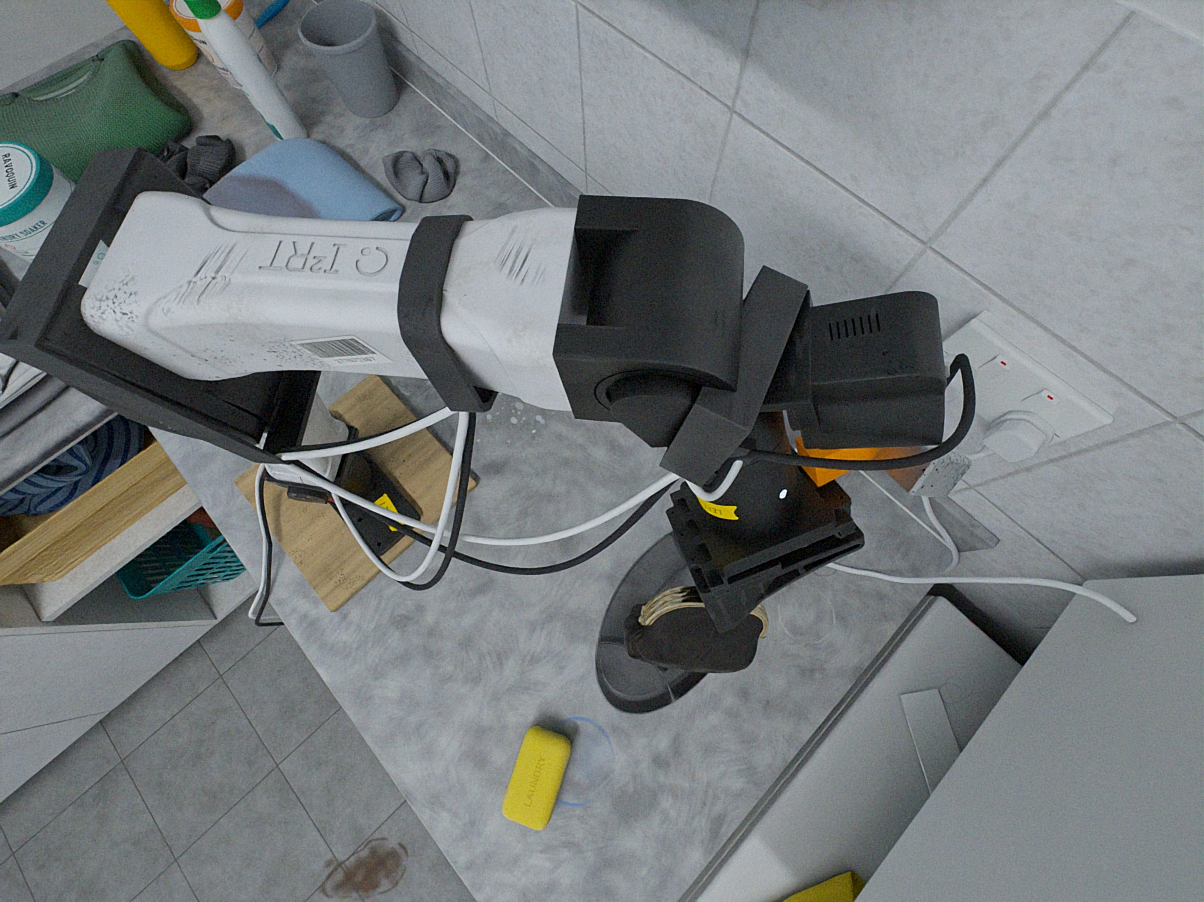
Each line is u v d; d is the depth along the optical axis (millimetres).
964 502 548
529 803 497
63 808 1294
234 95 862
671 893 497
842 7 315
